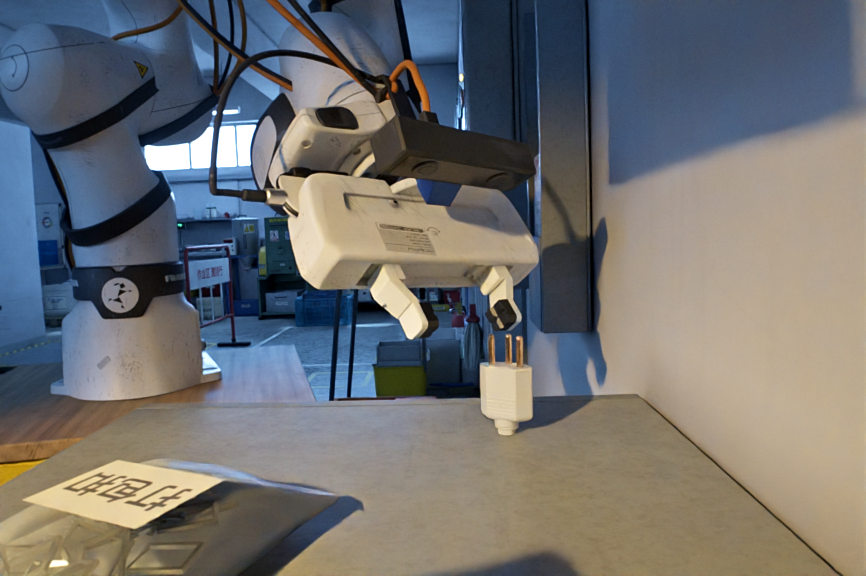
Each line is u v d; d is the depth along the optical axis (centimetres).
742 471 30.1
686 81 35.9
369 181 42.0
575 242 61.9
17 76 54.3
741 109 29.1
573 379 74.9
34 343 583.8
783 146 25.4
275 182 43.5
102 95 58.5
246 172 837.6
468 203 47.3
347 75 47.0
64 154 59.9
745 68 28.5
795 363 25.1
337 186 39.7
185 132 71.6
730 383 31.4
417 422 41.3
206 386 67.8
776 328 26.6
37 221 852.6
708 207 33.5
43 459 50.5
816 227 23.3
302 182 40.3
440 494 29.7
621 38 49.1
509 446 36.1
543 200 61.6
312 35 42.8
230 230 846.0
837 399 22.2
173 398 63.0
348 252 36.3
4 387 69.5
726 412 31.9
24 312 570.9
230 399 62.0
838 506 22.1
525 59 70.4
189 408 46.5
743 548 23.3
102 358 63.0
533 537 25.1
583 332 68.3
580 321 62.6
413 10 611.7
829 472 22.7
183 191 843.8
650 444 35.4
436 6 602.7
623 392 52.3
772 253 26.7
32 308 582.6
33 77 54.3
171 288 66.5
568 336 77.5
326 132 40.9
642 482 30.1
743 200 29.3
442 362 390.3
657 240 42.3
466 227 45.0
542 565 23.0
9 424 54.8
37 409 59.8
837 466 22.2
